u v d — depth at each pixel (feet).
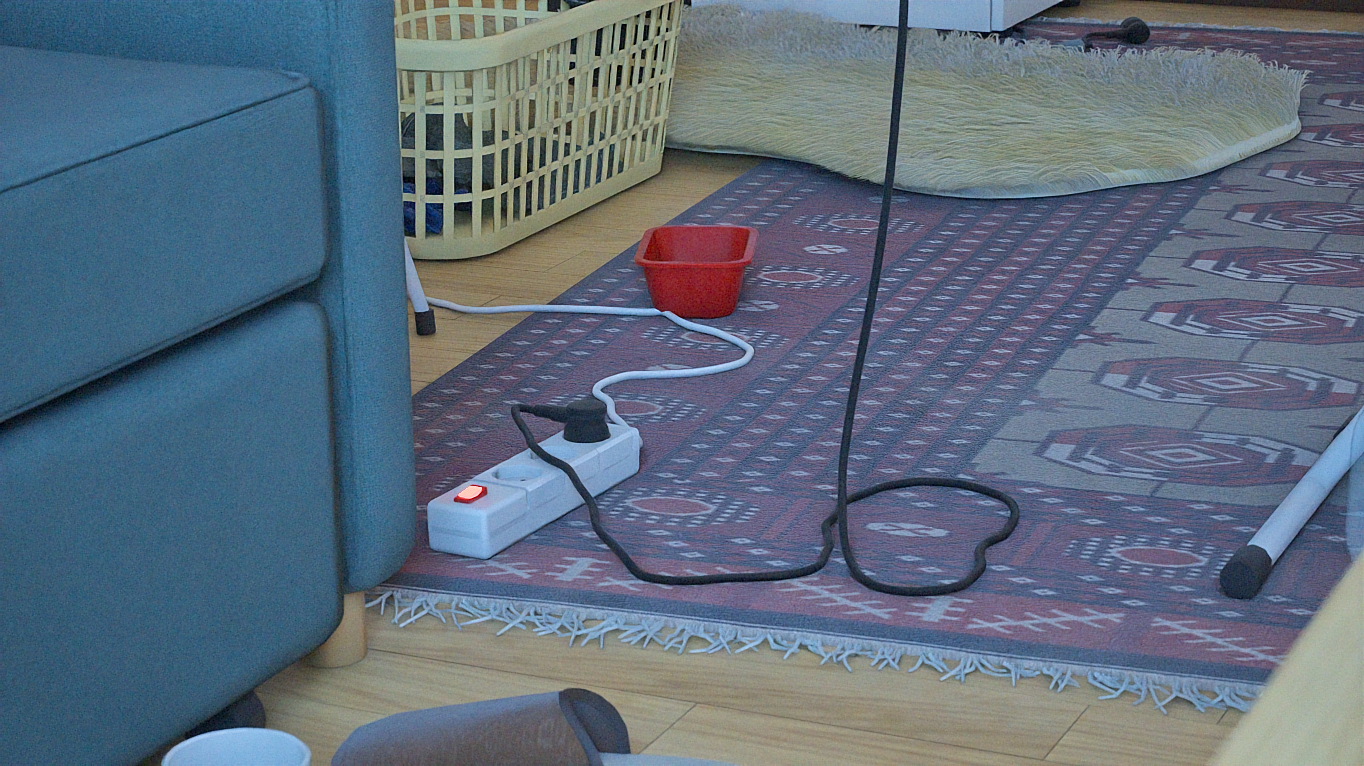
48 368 5.356
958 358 8.905
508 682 6.618
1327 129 11.891
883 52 12.939
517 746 5.880
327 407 6.309
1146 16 14.528
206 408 5.874
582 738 5.869
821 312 9.424
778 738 6.297
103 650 5.635
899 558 7.270
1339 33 13.896
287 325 6.148
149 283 5.612
